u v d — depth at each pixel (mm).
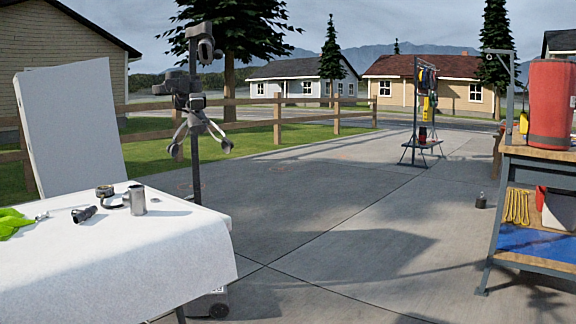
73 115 1783
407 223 2771
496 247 1620
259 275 1977
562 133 1267
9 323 437
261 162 5437
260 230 2682
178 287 729
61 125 1728
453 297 1619
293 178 4387
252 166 5132
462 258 2061
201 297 1485
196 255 777
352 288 1815
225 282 840
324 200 3459
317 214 3049
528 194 2572
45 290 492
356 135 9154
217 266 821
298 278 1945
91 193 1062
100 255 615
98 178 1973
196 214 885
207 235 815
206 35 1494
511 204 2318
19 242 628
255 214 3051
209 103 5751
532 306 1397
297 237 2546
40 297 481
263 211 3133
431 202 3312
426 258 2117
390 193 3673
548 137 1303
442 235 2474
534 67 1332
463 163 5329
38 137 1617
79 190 1872
